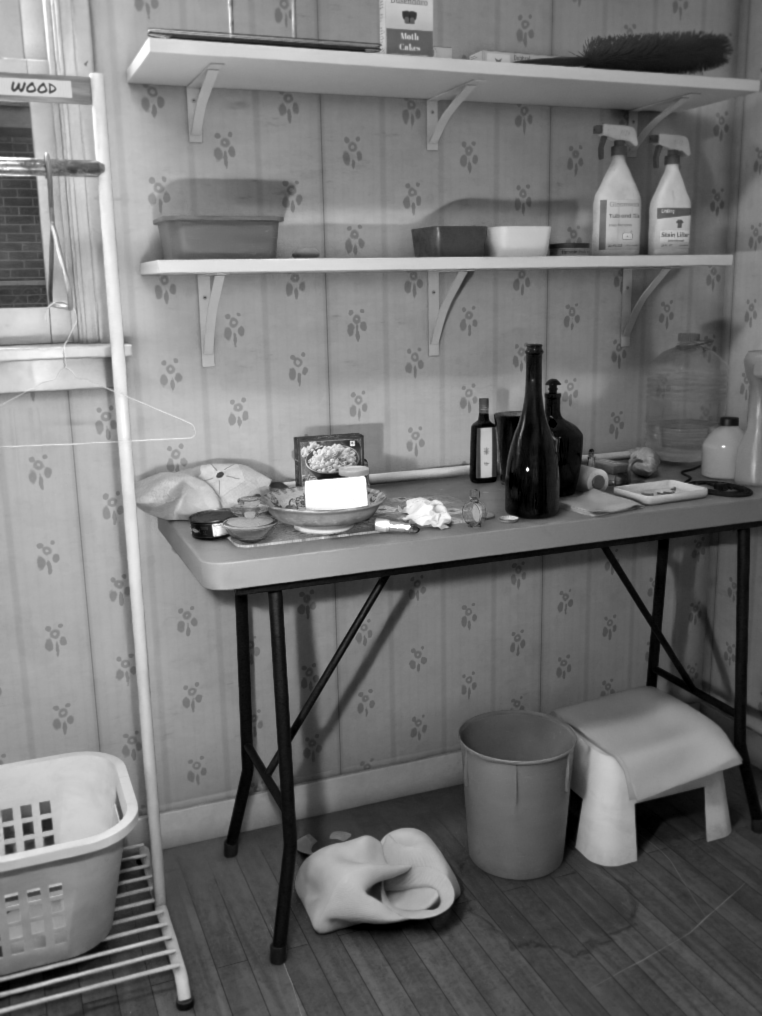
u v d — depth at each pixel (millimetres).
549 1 2075
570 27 2104
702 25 2221
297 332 2016
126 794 1752
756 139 2241
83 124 1778
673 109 2080
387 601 2215
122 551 1973
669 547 2479
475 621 2311
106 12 1770
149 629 2025
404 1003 1655
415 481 2118
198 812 2133
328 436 1896
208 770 2136
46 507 1902
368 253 2039
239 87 1862
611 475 2141
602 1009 1633
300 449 1870
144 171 1847
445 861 1897
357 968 1742
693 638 2567
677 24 2197
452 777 2360
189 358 1946
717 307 2388
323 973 1731
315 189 1972
